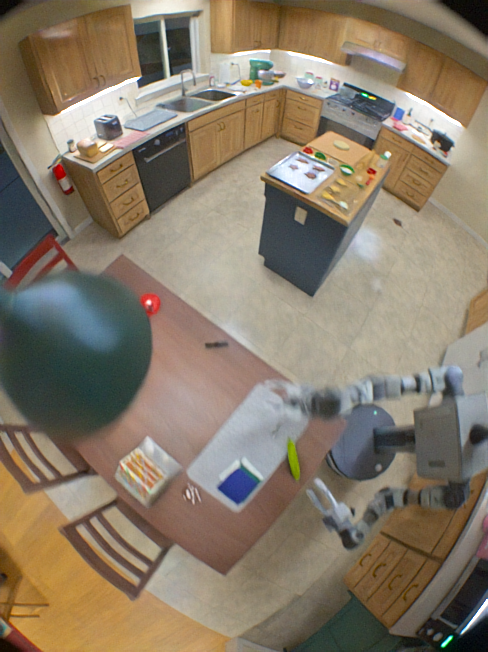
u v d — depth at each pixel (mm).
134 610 1128
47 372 329
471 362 1421
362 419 1546
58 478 984
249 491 956
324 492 811
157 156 2017
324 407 630
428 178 2247
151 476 881
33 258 1249
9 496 1425
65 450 1260
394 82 1896
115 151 1666
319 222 1528
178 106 2180
